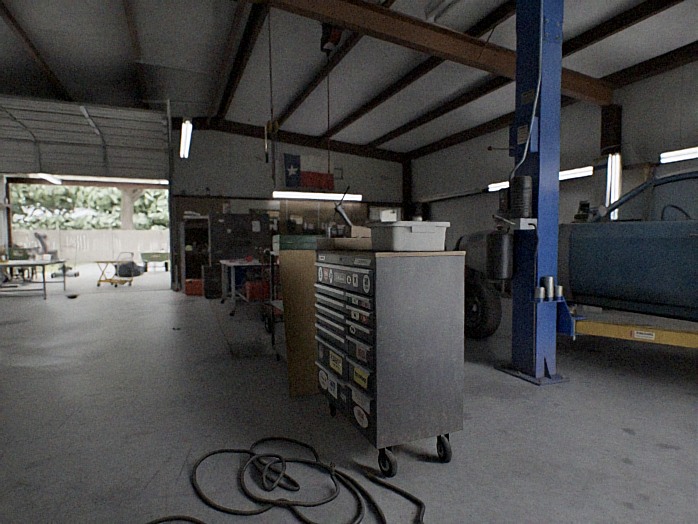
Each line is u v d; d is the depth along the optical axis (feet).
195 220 30.602
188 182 32.998
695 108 18.427
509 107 26.536
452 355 6.601
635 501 5.767
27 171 28.176
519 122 10.709
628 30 17.275
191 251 30.717
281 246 11.261
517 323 11.276
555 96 10.569
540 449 7.216
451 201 34.813
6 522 5.402
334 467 6.461
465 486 6.140
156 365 12.272
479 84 23.713
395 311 6.162
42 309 22.765
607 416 8.553
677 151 18.140
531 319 10.834
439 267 6.428
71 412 8.900
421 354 6.374
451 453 6.648
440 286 6.452
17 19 17.252
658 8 14.901
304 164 36.367
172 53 21.260
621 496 5.881
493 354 13.266
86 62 21.431
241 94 27.769
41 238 29.342
